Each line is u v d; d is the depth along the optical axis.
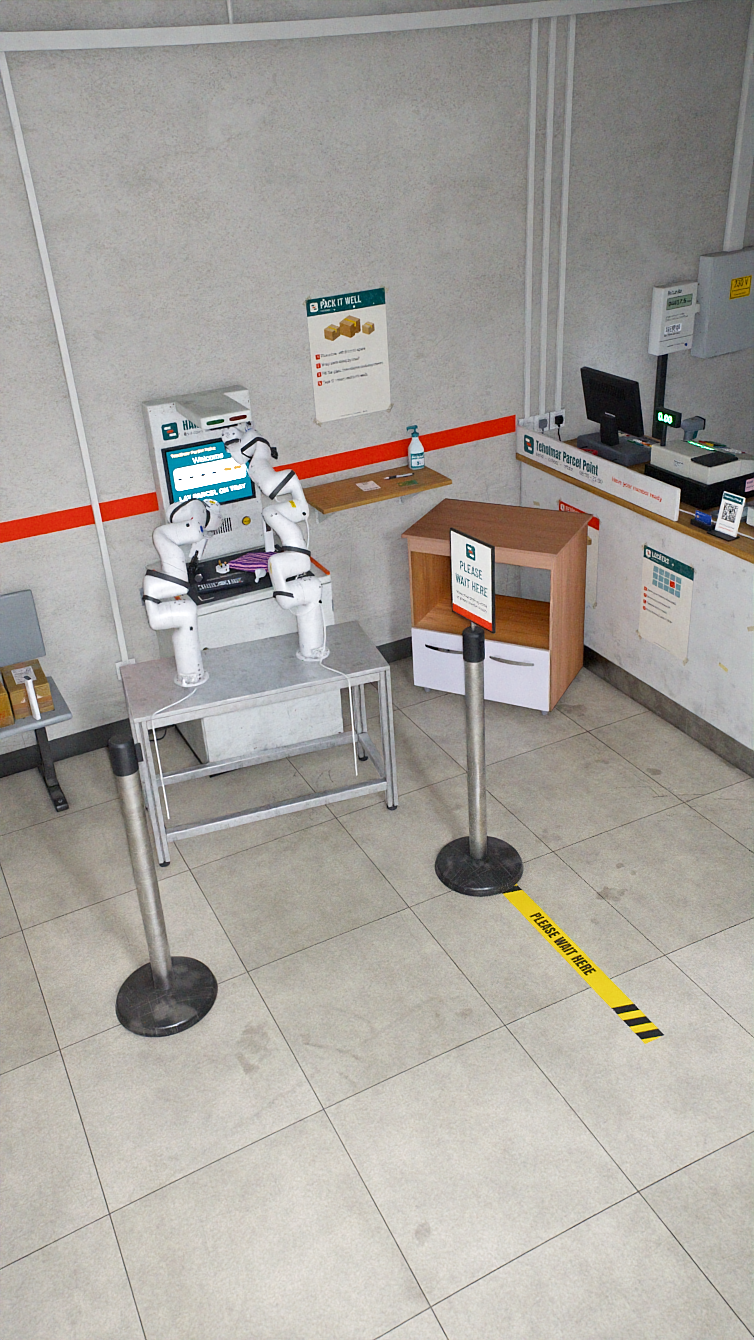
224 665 4.182
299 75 4.226
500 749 4.729
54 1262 2.869
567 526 4.767
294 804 4.237
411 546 4.842
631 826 4.215
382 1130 3.114
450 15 4.353
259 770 4.705
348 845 4.214
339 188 4.449
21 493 4.357
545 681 4.807
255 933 3.826
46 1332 2.727
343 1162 3.037
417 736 4.860
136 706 3.951
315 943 3.763
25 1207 3.005
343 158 4.412
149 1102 3.252
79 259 4.126
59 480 4.401
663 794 4.381
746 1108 3.121
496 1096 3.187
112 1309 2.756
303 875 4.077
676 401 5.631
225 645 4.389
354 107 4.358
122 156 4.062
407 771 4.626
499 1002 3.486
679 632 4.605
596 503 4.889
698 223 5.270
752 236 5.437
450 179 4.641
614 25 4.710
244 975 3.657
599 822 4.247
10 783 4.752
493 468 5.296
